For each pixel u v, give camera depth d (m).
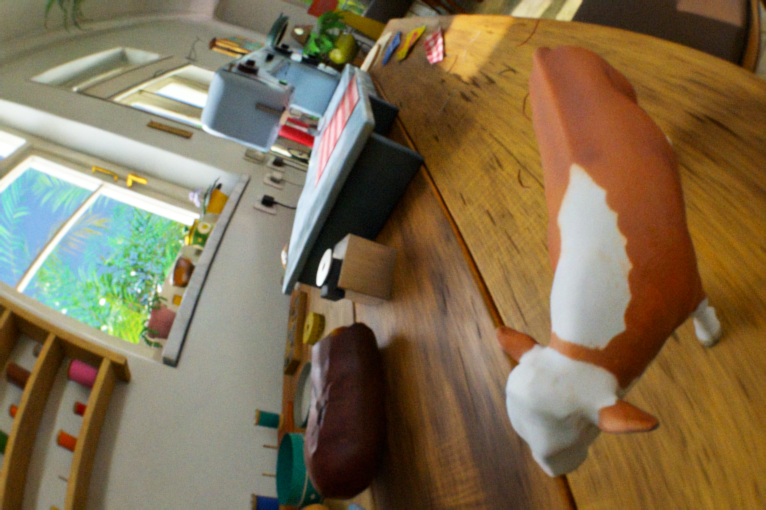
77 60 1.187
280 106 0.469
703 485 0.053
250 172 1.200
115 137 0.941
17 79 0.749
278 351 0.705
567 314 0.054
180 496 0.369
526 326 0.156
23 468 0.196
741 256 0.068
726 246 0.075
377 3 3.306
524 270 0.169
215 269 0.780
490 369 0.168
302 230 0.406
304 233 0.382
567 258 0.060
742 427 0.050
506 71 0.237
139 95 1.509
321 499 0.288
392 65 0.628
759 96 0.060
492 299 0.193
